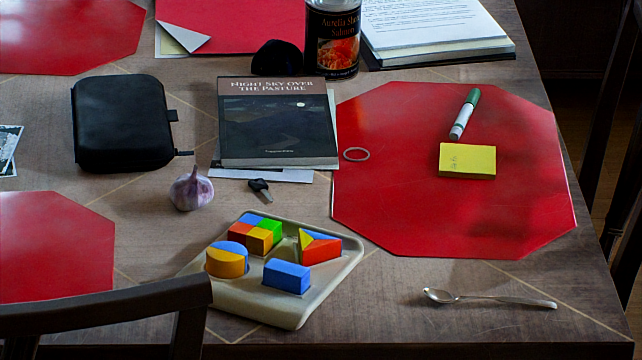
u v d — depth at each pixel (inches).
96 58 92.84
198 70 92.11
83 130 82.61
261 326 70.78
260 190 80.49
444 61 93.46
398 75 92.29
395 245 76.59
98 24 96.79
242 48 94.08
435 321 71.49
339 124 86.82
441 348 70.21
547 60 145.23
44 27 96.21
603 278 74.84
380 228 77.86
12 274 73.54
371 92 90.16
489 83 91.75
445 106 88.97
